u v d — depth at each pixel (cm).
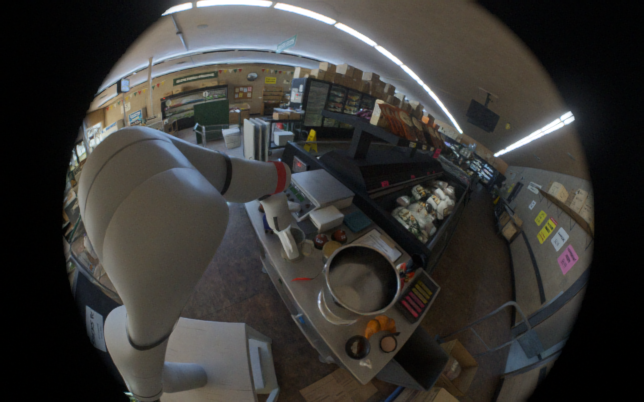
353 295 57.1
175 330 31.0
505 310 137.0
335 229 82.7
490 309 140.8
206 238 5.9
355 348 40.8
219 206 6.7
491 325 120.1
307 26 154.4
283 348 97.4
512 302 48.4
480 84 140.6
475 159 945.2
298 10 93.0
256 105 738.6
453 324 127.0
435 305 145.6
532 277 124.2
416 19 65.9
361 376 35.6
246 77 570.8
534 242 164.3
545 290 70.8
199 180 6.2
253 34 168.3
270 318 113.2
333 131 522.0
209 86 478.7
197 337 33.4
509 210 335.3
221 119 352.3
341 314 38.8
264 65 544.7
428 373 55.8
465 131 834.6
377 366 38.5
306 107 396.4
